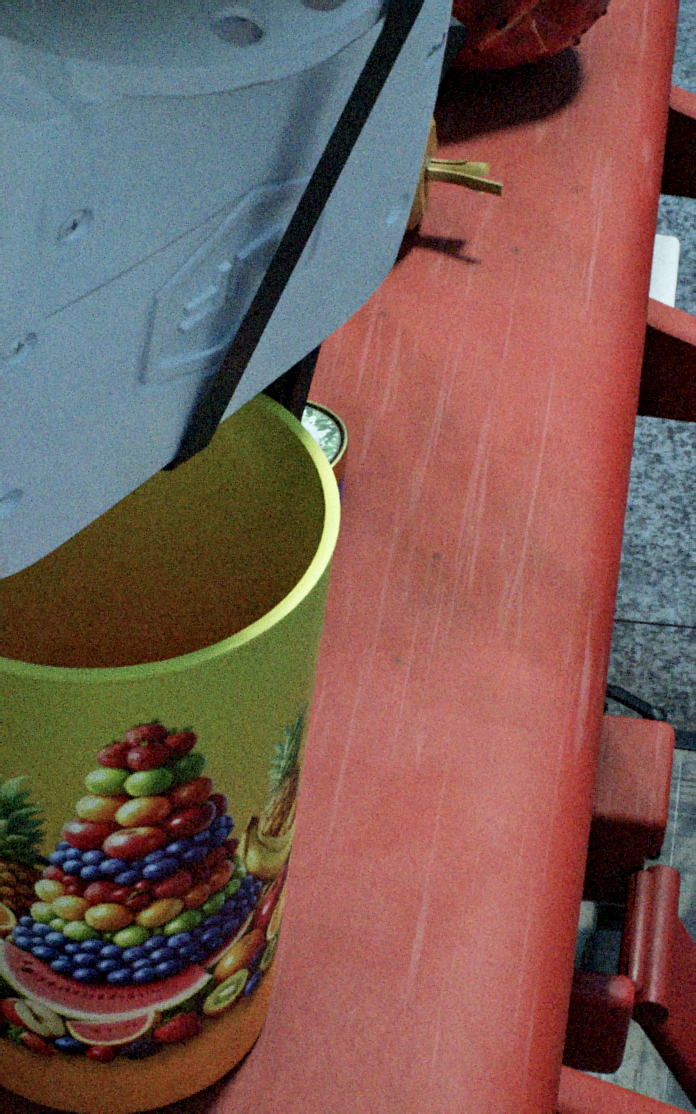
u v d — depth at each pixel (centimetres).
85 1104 52.8
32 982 50.2
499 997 55.9
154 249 37.2
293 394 48.9
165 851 47.5
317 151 39.2
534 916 57.6
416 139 42.3
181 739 45.5
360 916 57.1
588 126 77.9
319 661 62.4
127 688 44.2
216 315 40.6
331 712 61.3
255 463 49.7
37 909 48.5
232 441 49.8
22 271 35.4
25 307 36.0
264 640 45.1
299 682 47.2
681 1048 69.7
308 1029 55.0
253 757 47.1
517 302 72.0
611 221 74.9
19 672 43.9
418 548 65.1
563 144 77.2
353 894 57.6
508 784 60.0
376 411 68.6
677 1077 70.2
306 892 57.5
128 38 33.9
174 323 39.6
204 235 38.1
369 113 37.4
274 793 48.6
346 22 34.7
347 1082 54.1
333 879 57.8
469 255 73.3
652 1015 68.3
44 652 53.6
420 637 63.0
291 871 57.9
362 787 59.7
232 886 49.3
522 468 67.3
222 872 48.8
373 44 38.4
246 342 41.0
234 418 49.5
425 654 62.7
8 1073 52.9
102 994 50.1
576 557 65.4
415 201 71.9
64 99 33.9
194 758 46.0
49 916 48.5
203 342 40.9
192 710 45.1
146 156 35.5
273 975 54.3
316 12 34.7
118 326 38.1
